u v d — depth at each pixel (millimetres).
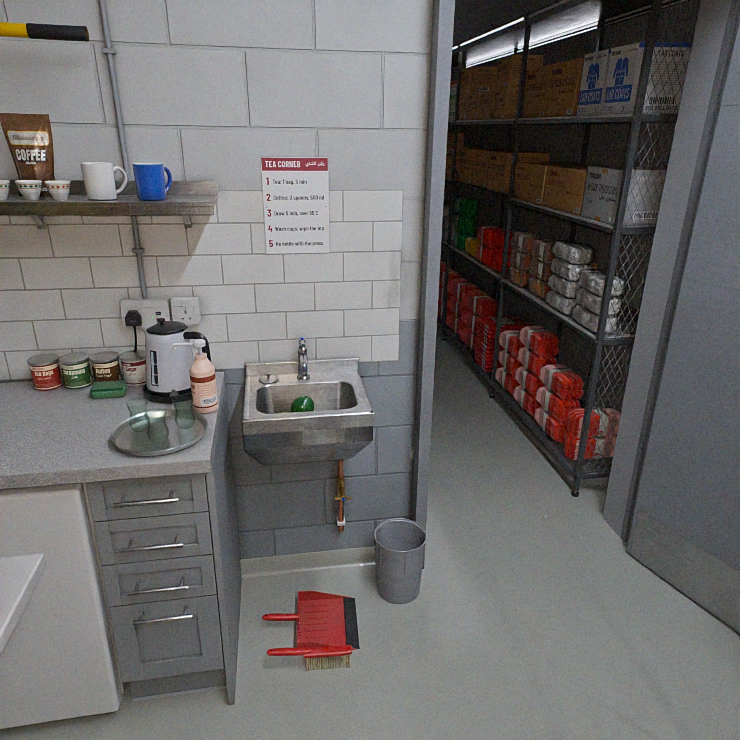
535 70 3209
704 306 2081
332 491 2349
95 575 1653
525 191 3380
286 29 1747
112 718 1854
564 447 3136
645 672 2026
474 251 4327
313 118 1844
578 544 2632
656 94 2329
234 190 1883
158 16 1687
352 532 2436
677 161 2187
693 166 2109
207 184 1839
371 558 2496
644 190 2487
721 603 2216
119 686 1841
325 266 2016
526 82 3324
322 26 1759
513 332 3800
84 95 1727
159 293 1961
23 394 1884
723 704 1924
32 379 1910
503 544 2624
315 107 1834
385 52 1810
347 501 2377
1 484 1461
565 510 2863
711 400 2115
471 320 4504
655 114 2345
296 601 2299
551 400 3222
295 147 1866
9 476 1457
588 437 3015
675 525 2333
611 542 2648
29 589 407
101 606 1694
